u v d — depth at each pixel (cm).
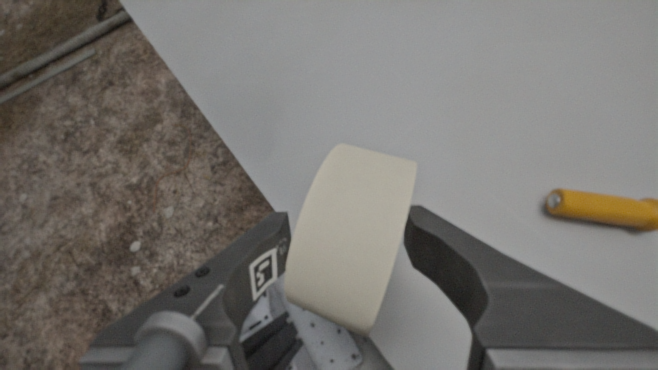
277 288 44.7
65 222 118.3
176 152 118.6
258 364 27.8
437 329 19.6
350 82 27.9
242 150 27.9
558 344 5.7
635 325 5.9
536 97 23.6
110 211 115.4
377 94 26.9
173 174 115.1
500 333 6.1
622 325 6.0
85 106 139.8
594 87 22.9
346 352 39.9
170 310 7.7
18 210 125.9
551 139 22.3
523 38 25.7
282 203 25.1
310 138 26.8
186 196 110.3
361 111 26.6
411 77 26.7
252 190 105.3
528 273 7.8
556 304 6.7
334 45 29.9
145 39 147.6
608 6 25.0
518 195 21.4
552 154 21.9
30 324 105.7
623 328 5.9
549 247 19.9
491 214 21.4
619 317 6.2
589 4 25.5
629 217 17.7
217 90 31.2
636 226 18.6
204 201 107.9
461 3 28.4
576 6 25.7
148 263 103.5
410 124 25.1
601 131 21.7
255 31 33.1
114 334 7.0
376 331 20.3
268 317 37.2
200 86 31.9
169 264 102.2
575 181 20.9
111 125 131.7
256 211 102.1
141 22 38.1
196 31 35.2
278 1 33.9
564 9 25.8
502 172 22.2
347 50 29.3
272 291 42.8
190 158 116.0
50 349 100.7
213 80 31.8
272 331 36.6
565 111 22.8
